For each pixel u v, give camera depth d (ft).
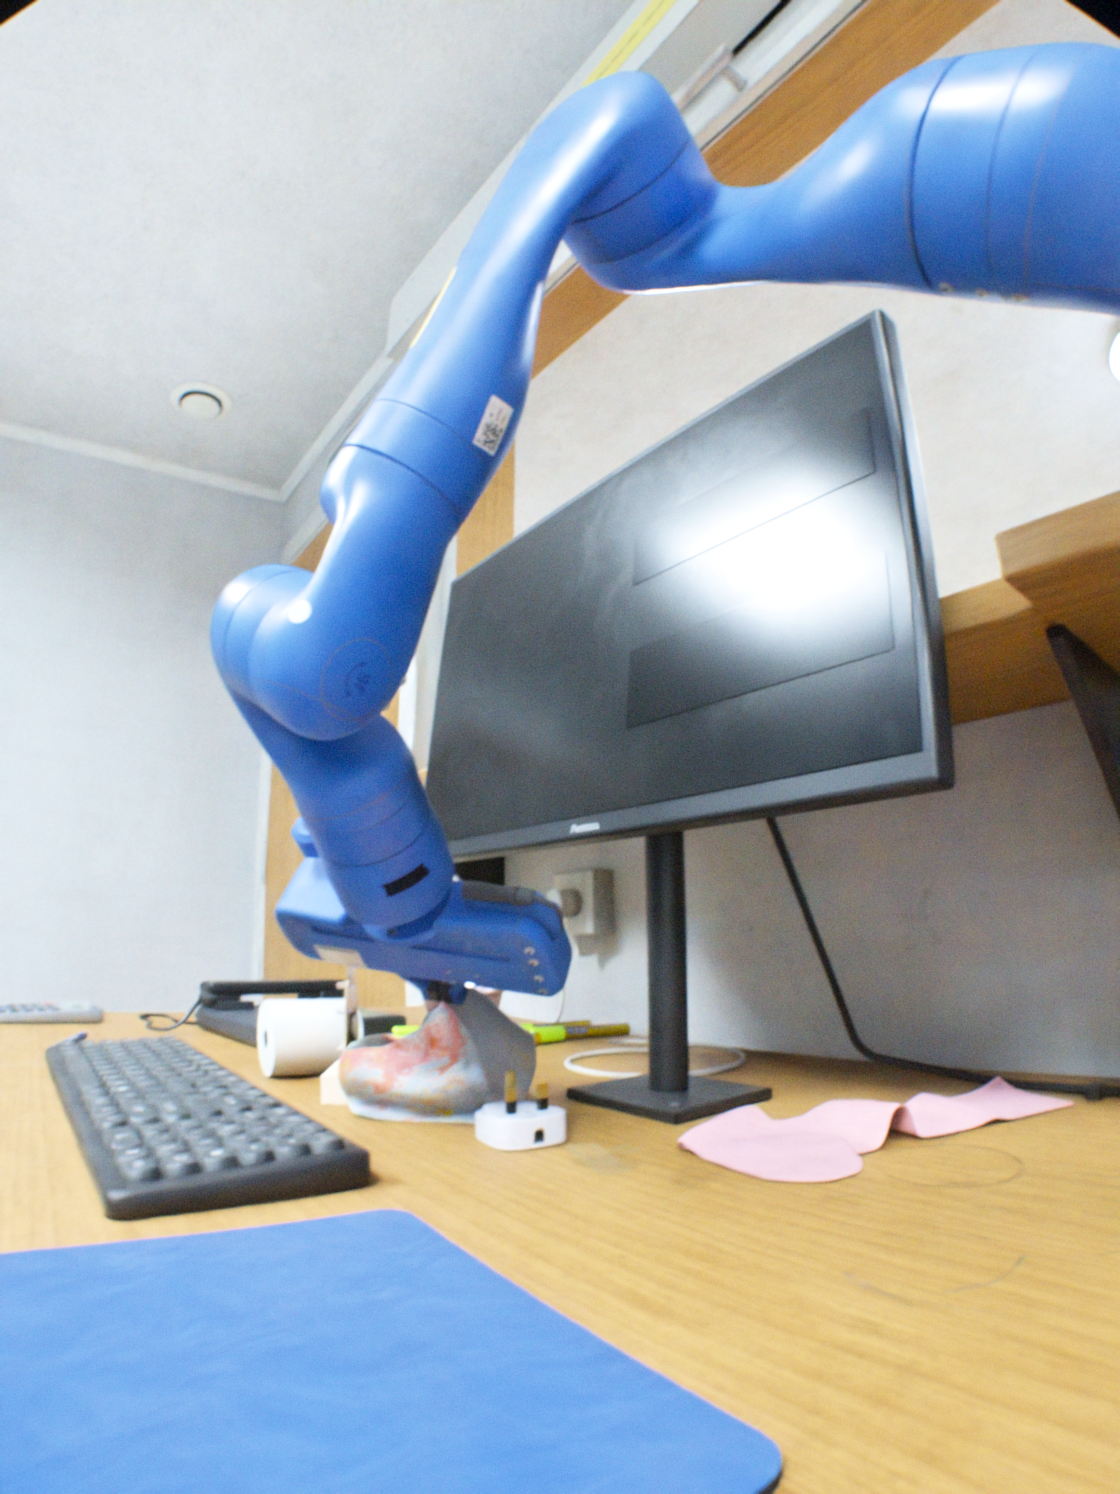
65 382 6.247
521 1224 1.058
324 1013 2.160
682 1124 1.635
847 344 1.460
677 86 2.975
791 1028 2.525
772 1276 0.845
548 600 2.204
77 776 6.897
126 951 6.934
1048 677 1.731
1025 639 1.491
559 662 2.089
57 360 5.941
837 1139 1.350
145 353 6.028
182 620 7.756
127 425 7.026
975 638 1.500
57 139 3.927
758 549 1.570
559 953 1.579
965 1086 1.781
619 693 1.850
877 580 1.309
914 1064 1.788
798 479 1.509
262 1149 1.154
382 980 5.049
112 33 3.359
